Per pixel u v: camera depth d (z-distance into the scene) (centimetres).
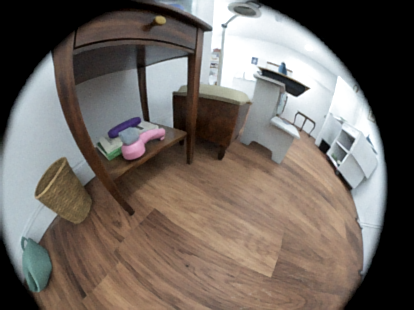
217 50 174.1
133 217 35.6
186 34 9.7
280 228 34.0
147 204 39.3
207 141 69.9
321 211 37.4
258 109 50.2
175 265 27.1
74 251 22.5
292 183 50.6
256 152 66.9
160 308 17.8
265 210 39.4
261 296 18.9
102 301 14.5
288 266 23.8
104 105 33.5
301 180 53.3
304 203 41.5
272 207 40.3
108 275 21.5
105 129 41.5
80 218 29.4
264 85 37.1
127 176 47.6
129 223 34.0
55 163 21.7
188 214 37.8
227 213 38.5
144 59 17.7
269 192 45.4
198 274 25.6
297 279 19.2
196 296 21.2
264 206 40.6
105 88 28.0
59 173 17.8
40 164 16.4
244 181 48.9
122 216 35.4
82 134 11.9
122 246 28.7
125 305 16.2
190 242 31.8
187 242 31.8
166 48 12.0
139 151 28.4
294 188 48.1
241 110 37.9
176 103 43.8
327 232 28.2
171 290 22.1
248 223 36.0
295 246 28.2
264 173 53.7
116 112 41.2
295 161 68.1
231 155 61.4
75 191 26.0
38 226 16.5
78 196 27.7
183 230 34.2
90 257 23.5
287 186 48.7
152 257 28.0
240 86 237.0
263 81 35.7
